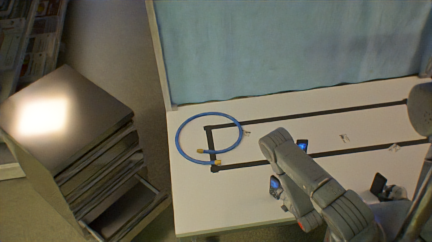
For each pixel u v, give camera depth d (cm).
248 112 222.4
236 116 220.8
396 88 229.6
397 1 200.4
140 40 406.4
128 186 251.4
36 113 224.2
